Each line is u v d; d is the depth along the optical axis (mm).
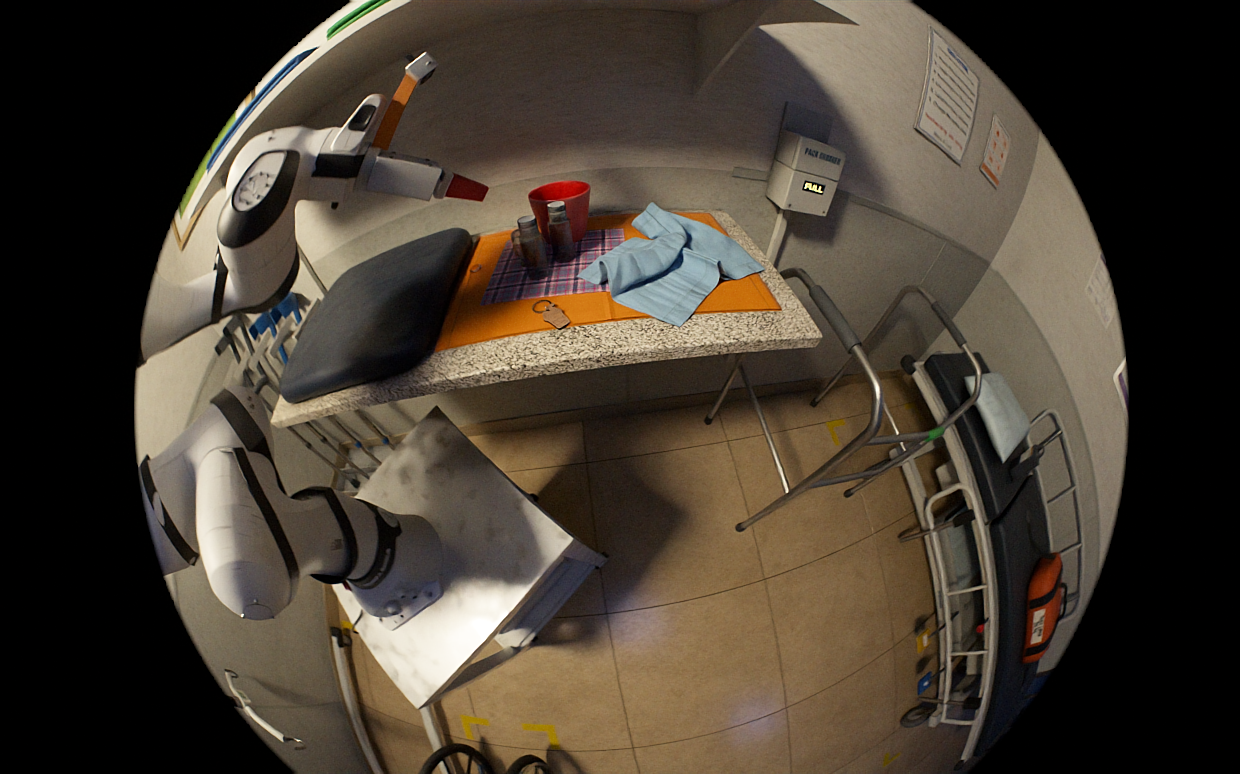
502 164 432
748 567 1016
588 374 1067
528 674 797
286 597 95
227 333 311
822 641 826
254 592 61
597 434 1302
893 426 844
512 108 335
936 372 733
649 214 471
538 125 380
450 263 423
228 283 88
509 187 480
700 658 844
